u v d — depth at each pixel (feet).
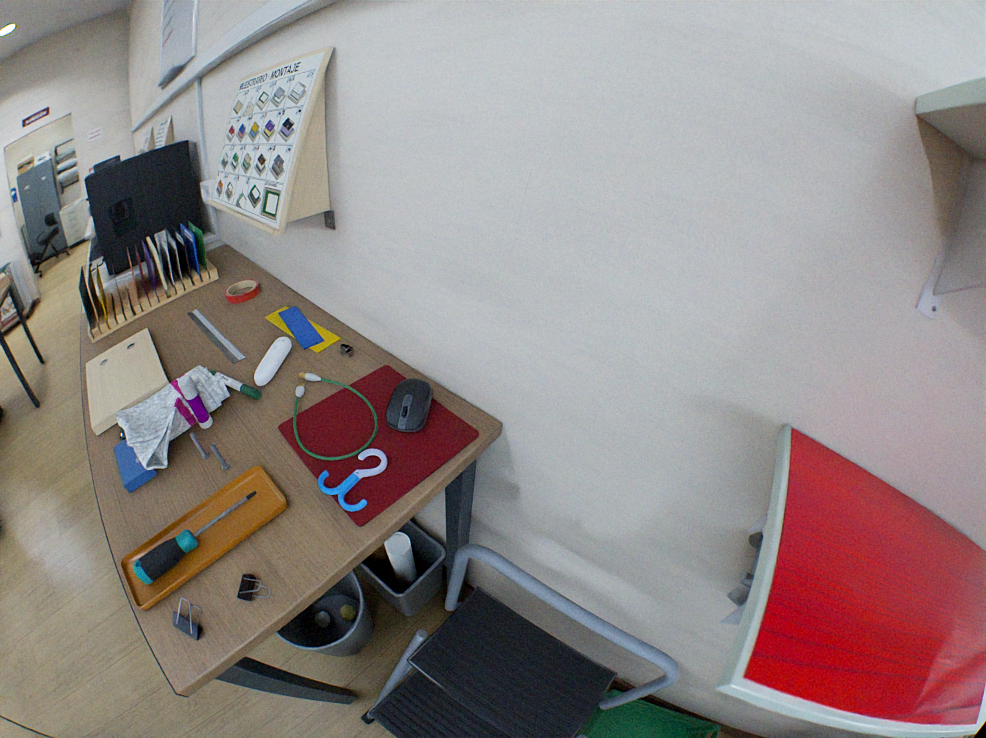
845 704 0.281
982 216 0.259
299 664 2.792
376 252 1.957
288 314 2.542
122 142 8.726
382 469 1.606
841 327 0.774
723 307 1.013
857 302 0.713
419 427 1.799
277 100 1.691
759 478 1.144
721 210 0.890
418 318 1.985
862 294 0.694
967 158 0.268
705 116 0.786
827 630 0.451
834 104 0.527
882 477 0.780
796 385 0.938
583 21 0.824
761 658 0.450
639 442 1.449
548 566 2.390
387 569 3.833
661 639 2.004
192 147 3.500
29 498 2.914
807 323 0.848
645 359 1.274
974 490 0.452
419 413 1.807
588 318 1.351
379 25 1.223
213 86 2.475
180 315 2.497
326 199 1.985
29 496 2.940
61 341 6.301
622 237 1.128
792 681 0.385
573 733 1.588
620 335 1.298
